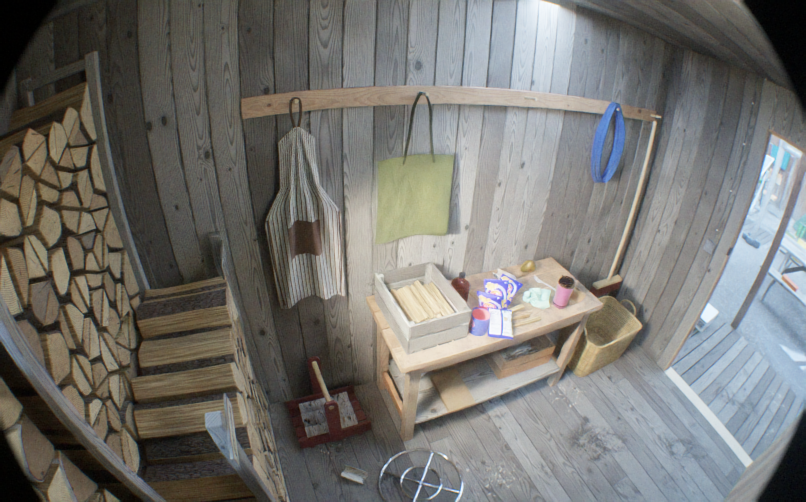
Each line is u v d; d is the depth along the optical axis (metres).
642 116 1.990
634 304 2.700
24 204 0.572
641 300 2.623
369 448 1.998
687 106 1.867
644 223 2.496
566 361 2.245
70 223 0.836
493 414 2.212
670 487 1.597
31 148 0.582
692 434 1.894
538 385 2.398
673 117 2.016
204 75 1.156
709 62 1.569
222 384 1.155
